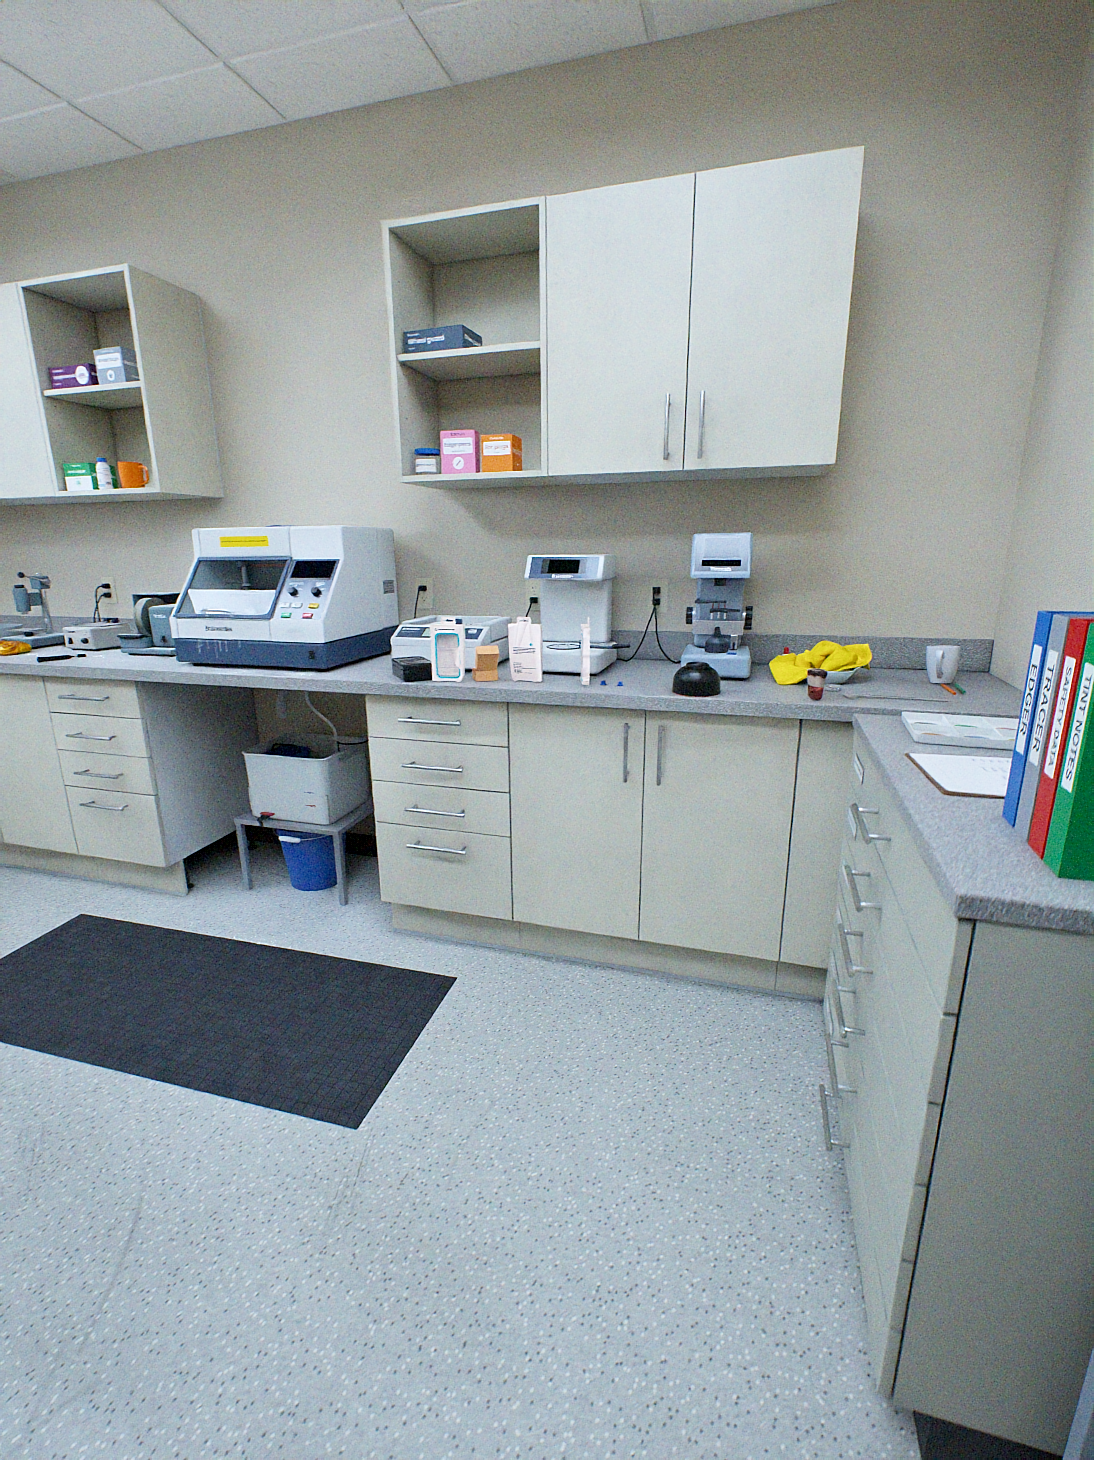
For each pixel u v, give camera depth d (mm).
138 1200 1412
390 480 2533
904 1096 959
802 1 1815
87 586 3075
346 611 2272
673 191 1773
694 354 1853
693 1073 1739
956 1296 908
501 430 2339
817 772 1783
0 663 2489
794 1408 1060
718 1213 1373
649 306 1856
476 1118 1608
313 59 2013
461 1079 1727
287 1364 1124
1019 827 930
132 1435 1035
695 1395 1078
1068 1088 798
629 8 1834
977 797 1069
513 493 2413
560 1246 1311
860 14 1822
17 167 2559
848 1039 1417
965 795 1071
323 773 2485
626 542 2343
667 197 1780
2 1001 2027
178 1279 1258
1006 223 1843
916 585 2121
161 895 2667
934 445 2016
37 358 2483
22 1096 1685
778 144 1944
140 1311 1205
